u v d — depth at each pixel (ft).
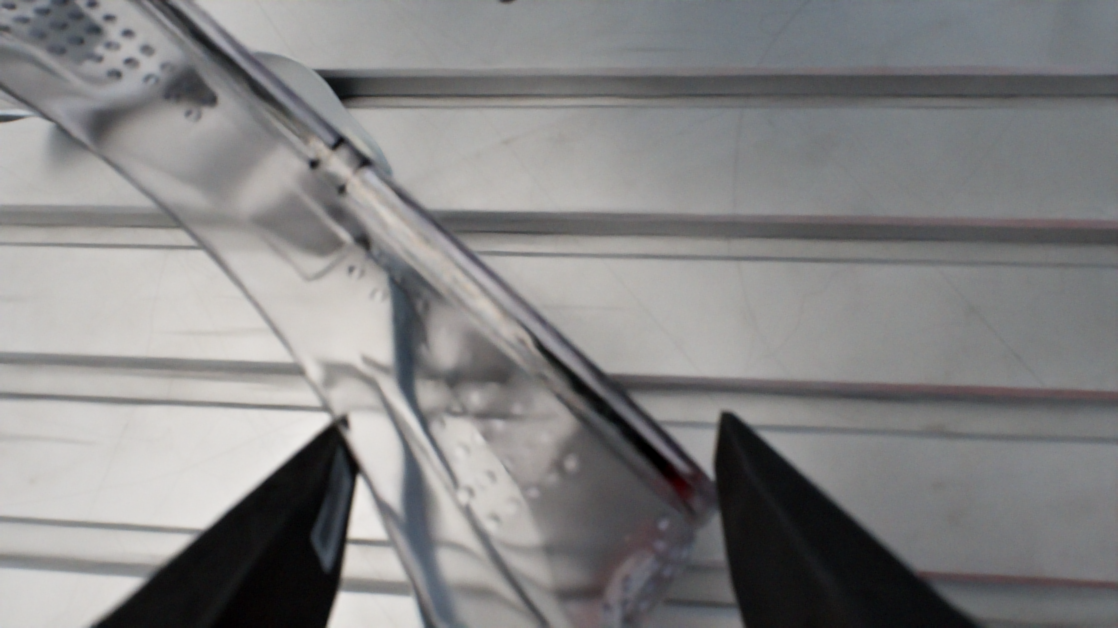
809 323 0.543
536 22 0.624
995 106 0.575
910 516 0.506
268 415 0.563
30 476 0.569
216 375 0.616
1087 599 0.519
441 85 0.640
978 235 0.572
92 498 0.560
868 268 0.549
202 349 0.581
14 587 0.549
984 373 0.524
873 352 0.534
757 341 0.544
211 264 0.598
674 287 0.559
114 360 0.589
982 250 0.584
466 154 0.600
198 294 0.592
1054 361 0.521
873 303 0.543
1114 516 0.494
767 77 0.602
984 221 0.552
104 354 0.587
